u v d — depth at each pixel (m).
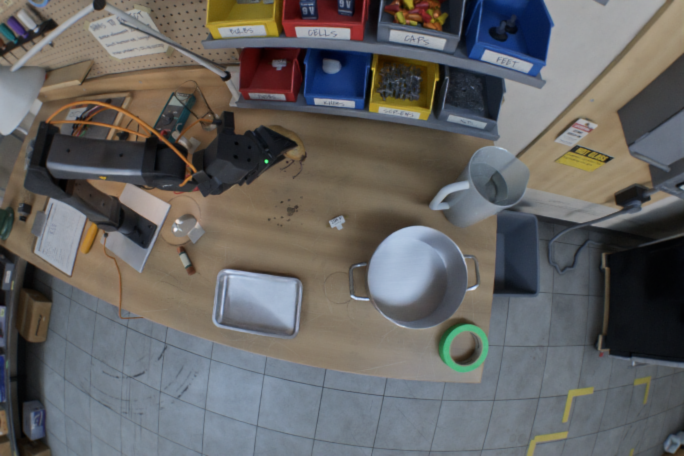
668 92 0.355
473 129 0.560
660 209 0.982
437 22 0.392
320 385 1.368
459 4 0.350
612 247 1.489
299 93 0.603
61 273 0.654
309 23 0.368
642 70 0.393
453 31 0.386
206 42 0.413
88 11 0.301
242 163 0.400
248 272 0.625
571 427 1.188
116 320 1.467
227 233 0.674
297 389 1.364
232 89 0.711
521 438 1.210
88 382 1.341
